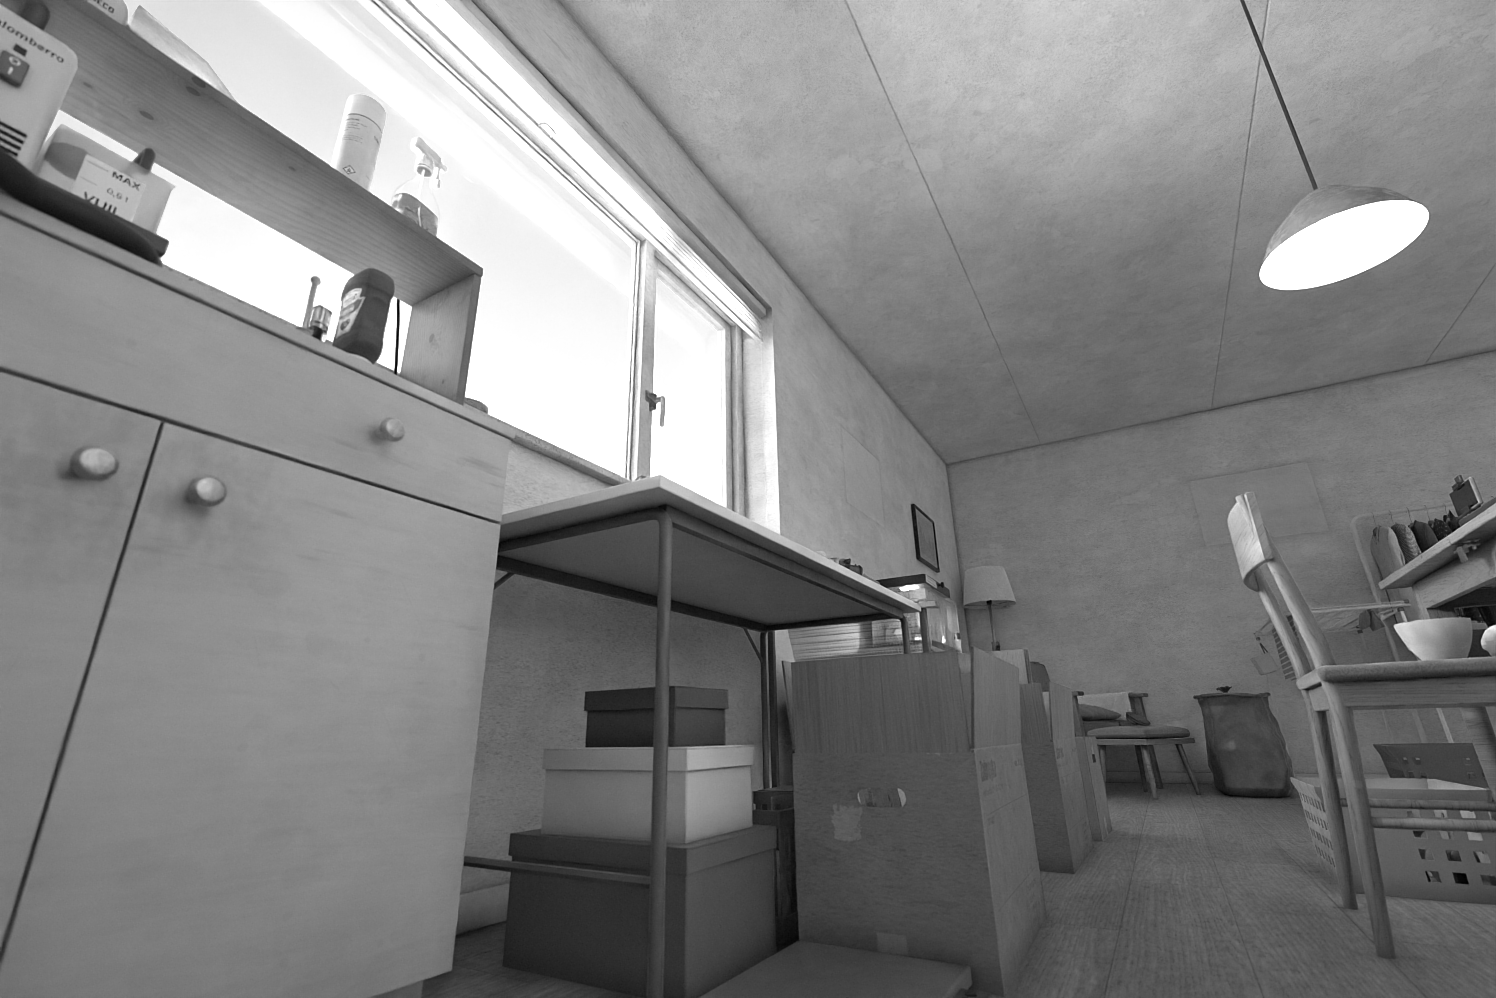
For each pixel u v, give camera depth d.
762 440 3.035
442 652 0.942
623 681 1.837
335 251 1.249
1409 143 2.756
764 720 2.284
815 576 1.608
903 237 3.242
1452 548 1.507
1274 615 1.550
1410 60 2.410
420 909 0.848
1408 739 4.013
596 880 0.988
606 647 1.805
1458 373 4.368
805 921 1.110
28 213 0.645
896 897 1.052
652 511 1.130
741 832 1.138
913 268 3.460
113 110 0.963
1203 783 4.440
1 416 0.606
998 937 0.977
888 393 4.730
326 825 0.774
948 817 1.047
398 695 0.876
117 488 0.667
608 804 1.112
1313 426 4.691
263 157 1.045
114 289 0.695
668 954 0.961
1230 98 2.548
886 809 1.096
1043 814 1.817
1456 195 3.031
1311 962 1.059
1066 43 2.335
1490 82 2.497
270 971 0.701
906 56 2.373
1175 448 5.099
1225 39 2.329
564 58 2.143
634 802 1.089
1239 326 4.002
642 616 1.959
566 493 1.783
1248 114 2.616
